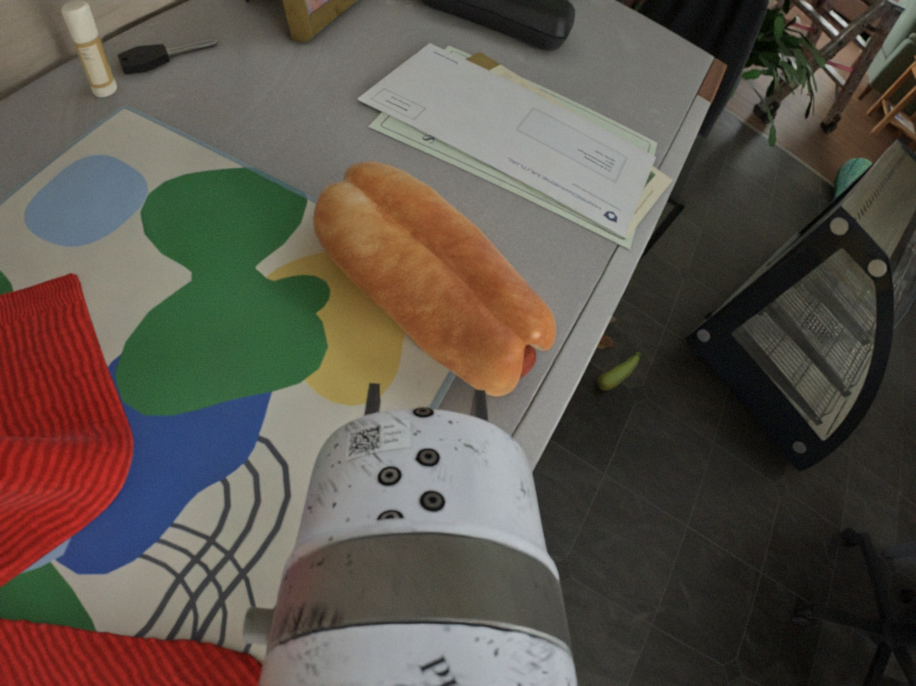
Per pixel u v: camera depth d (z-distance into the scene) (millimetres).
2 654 150
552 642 99
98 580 177
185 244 258
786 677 1022
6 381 193
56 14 292
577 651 972
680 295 1516
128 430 205
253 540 200
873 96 3089
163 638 174
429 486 128
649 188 372
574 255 322
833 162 2281
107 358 220
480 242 236
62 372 206
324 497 132
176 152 287
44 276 230
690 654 1012
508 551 107
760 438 1333
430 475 131
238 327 244
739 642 1045
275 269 264
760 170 2012
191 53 340
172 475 204
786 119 2359
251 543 200
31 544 171
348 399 240
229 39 356
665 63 494
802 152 2223
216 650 174
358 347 254
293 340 247
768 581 1133
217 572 191
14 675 148
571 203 340
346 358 249
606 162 372
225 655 174
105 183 265
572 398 1255
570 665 100
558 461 1167
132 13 348
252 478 212
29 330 208
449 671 80
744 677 1006
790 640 1069
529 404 266
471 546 103
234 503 206
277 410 229
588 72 442
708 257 1636
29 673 150
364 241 234
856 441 1419
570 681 96
